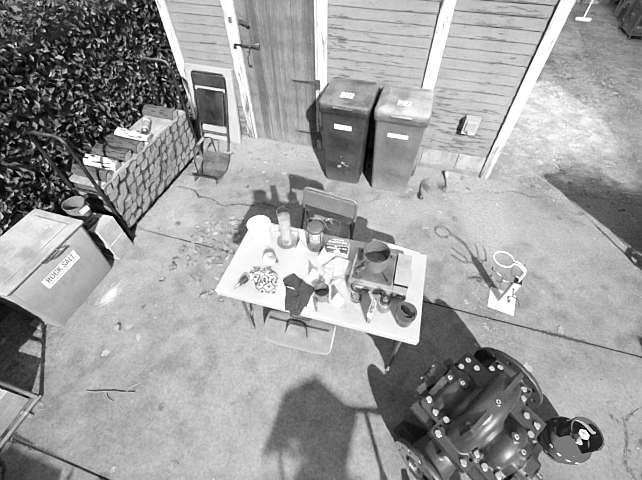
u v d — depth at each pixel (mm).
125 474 1984
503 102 3041
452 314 2628
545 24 2541
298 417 2170
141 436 2110
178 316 2641
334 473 1977
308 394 2260
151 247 3093
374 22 2877
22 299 2232
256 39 3286
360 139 3112
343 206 2370
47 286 2384
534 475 1505
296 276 2014
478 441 1514
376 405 2212
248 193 3553
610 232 3153
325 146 3306
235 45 3361
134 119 3621
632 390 2255
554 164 3812
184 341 2508
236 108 3854
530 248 3041
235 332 2550
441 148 3573
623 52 5749
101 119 3240
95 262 2748
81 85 2933
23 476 1983
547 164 3813
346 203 2345
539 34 2599
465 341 2486
